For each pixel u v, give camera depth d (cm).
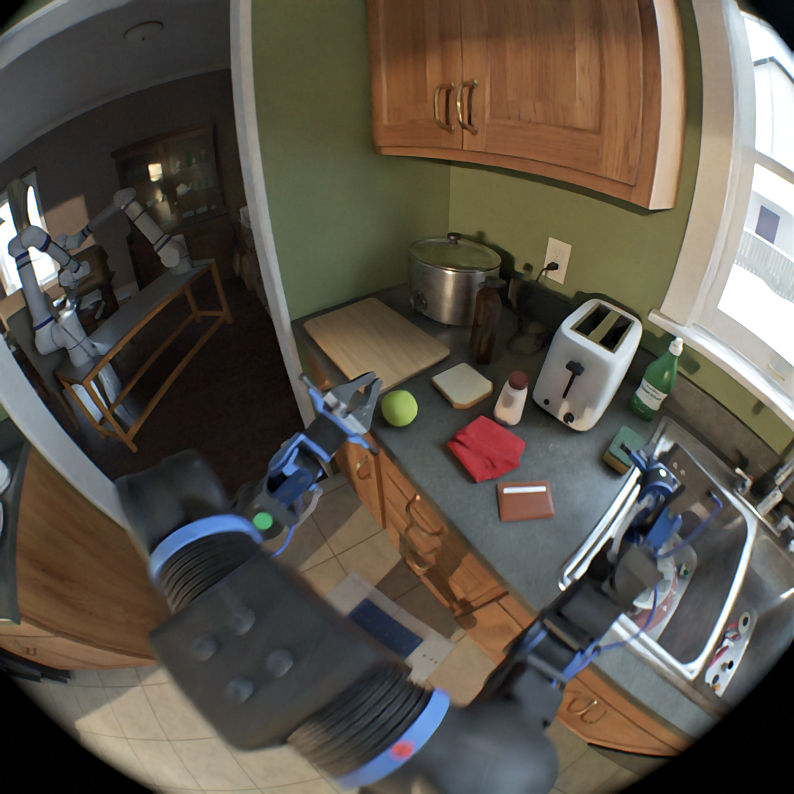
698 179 34.7
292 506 39.9
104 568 60.9
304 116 64.6
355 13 51.2
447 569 64.9
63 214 208.8
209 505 19.7
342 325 88.1
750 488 32.4
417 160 89.2
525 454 54.4
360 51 59.8
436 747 6.1
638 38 16.1
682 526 45.0
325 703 7.9
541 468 51.5
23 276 85.0
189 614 10.4
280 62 52.4
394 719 8.0
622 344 49.4
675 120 26.1
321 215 83.0
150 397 192.8
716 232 35.8
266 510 35.4
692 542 41.5
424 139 59.7
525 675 13.8
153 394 195.4
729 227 35.7
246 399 193.2
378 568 111.6
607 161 31.4
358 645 10.5
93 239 251.9
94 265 174.9
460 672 71.5
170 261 187.6
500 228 91.2
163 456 153.0
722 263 40.5
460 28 36.7
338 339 82.8
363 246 96.0
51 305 116.7
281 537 122.0
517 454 52.8
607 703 20.2
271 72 53.0
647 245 53.4
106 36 67.5
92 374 120.3
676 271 47.9
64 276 128.4
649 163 27.2
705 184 33.7
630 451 36.4
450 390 67.4
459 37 38.2
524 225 83.0
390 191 90.6
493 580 49.8
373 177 85.0
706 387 48.0
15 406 46.9
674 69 19.6
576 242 70.6
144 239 273.2
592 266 69.2
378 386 50.5
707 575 29.7
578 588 23.1
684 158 36.0
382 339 82.2
